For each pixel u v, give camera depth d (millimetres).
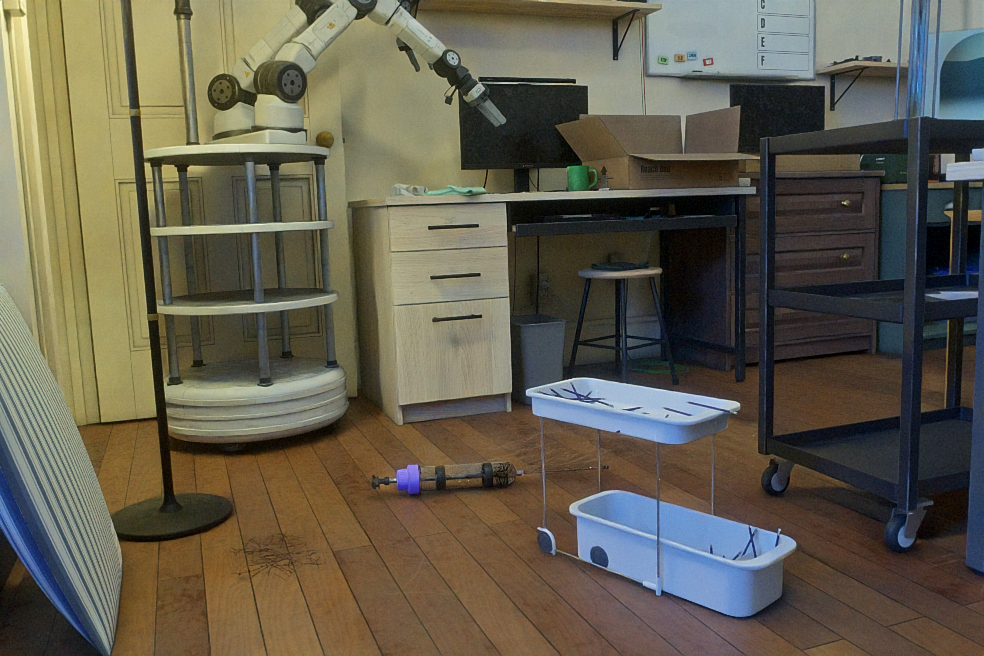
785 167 3406
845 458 1870
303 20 2654
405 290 2685
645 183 2935
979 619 1346
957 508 1832
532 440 2512
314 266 3069
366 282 3035
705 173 3016
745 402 2886
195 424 2447
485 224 2754
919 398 1545
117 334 2871
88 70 2748
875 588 1472
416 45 2744
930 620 1351
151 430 2796
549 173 3558
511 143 3250
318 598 1518
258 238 2414
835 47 4004
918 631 1318
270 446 2549
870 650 1269
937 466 1788
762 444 1957
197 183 2909
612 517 1727
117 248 2839
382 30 3245
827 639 1307
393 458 2378
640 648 1305
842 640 1302
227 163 2762
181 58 2470
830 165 3490
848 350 3663
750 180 3366
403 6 2897
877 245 3636
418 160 3354
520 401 3018
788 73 3913
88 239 2807
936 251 4336
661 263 3654
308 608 1480
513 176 3503
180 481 2233
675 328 3759
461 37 3358
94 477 1554
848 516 1813
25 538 1276
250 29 2898
